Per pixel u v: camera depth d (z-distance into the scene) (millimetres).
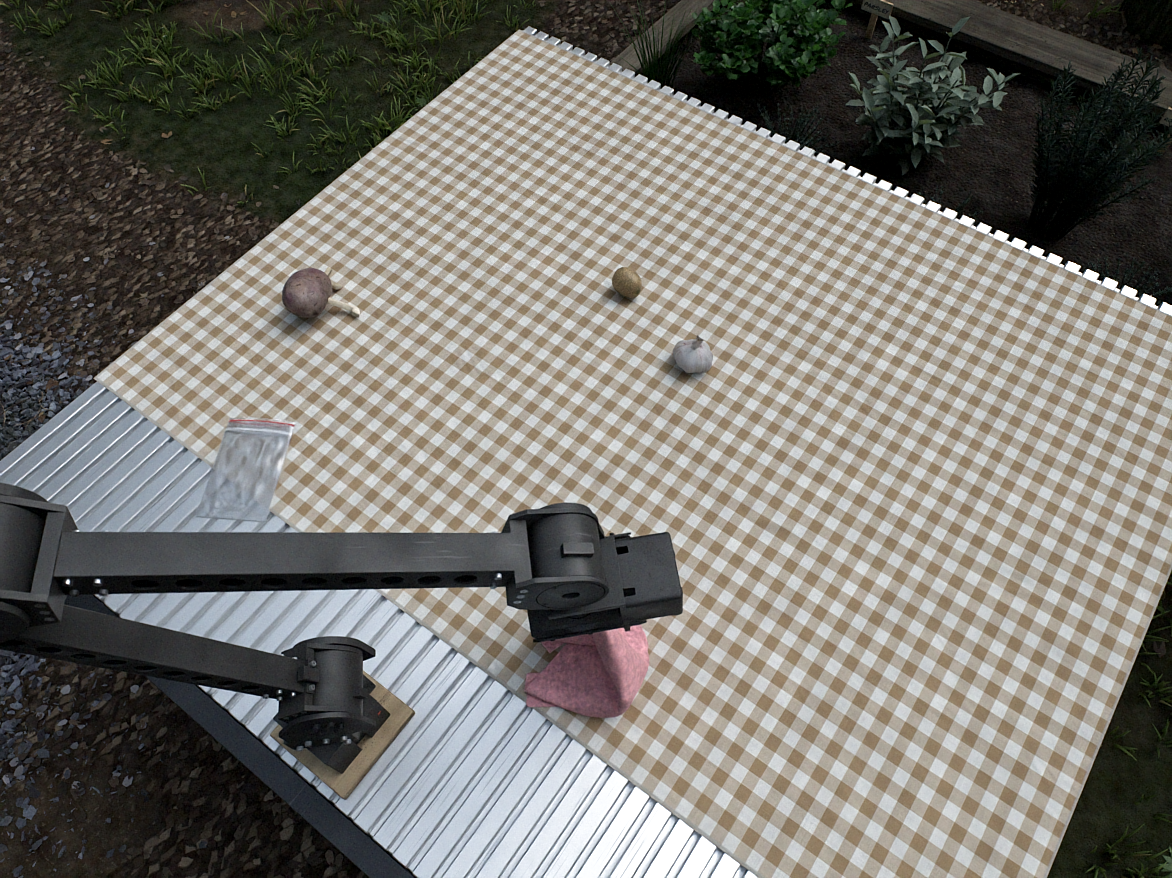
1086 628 1047
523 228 1410
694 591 1082
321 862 1641
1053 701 1004
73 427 1228
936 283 1332
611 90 1585
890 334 1283
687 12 2009
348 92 2816
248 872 1636
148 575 544
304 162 2649
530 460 1184
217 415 1233
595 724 1001
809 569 1094
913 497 1143
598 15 3004
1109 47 2857
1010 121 1878
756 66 1812
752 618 1062
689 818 947
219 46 2956
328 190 1465
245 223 2518
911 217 1405
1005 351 1263
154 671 704
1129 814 1658
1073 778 960
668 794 960
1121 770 1699
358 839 946
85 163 2665
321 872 1634
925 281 1335
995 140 1847
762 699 1011
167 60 2888
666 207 1428
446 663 1054
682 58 2012
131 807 1699
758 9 1883
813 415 1213
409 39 2890
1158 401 1213
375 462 1188
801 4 1774
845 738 987
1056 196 1653
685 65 2000
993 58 1971
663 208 1427
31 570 531
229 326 1316
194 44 2964
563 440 1200
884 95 1674
